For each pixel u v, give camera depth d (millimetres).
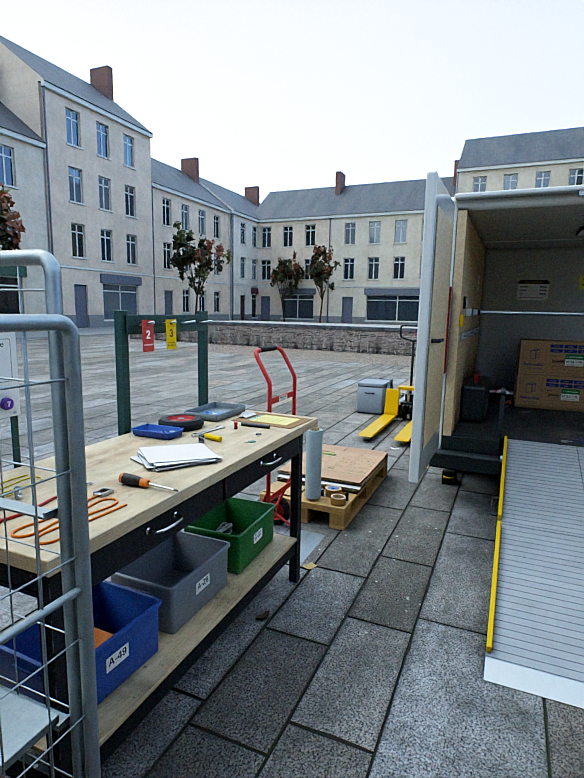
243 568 2206
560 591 2275
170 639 1740
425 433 2845
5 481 1509
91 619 872
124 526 1257
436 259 2688
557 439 3577
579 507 2809
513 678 1910
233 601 1972
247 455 1835
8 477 1552
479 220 3742
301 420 2410
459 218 3394
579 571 2375
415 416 2726
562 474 3115
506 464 3271
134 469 1650
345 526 3221
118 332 2061
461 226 3396
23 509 868
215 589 2005
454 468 3542
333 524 3217
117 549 1322
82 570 848
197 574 1870
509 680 1904
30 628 1544
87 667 877
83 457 825
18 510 864
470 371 4902
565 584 2310
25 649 1533
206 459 1716
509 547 2562
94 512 1292
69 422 807
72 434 810
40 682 1369
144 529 1418
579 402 4586
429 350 2725
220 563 2023
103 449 1873
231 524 2498
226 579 2082
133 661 1568
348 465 3814
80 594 855
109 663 1472
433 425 3137
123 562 1348
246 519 2553
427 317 2632
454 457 3530
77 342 793
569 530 2642
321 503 3255
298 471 2477
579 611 2166
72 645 850
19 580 1186
